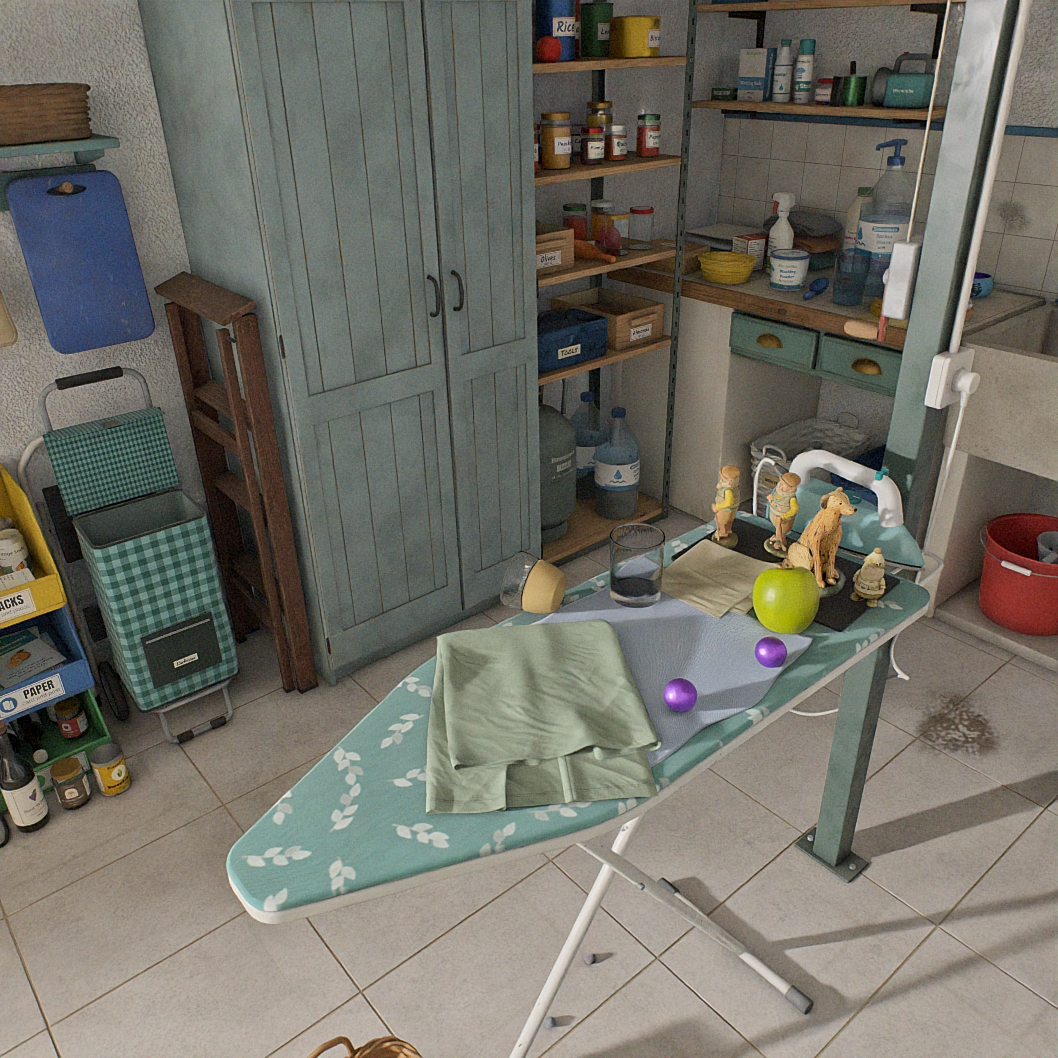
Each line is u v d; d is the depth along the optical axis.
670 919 1.946
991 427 2.507
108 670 2.481
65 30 2.090
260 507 2.370
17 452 2.347
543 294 3.294
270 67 1.917
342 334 2.252
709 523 1.614
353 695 2.632
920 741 2.408
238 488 2.564
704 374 3.269
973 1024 1.727
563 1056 1.692
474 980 1.832
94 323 2.264
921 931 1.906
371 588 2.603
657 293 3.316
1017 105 2.749
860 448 3.319
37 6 2.041
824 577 1.414
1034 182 2.769
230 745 2.458
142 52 2.206
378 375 2.362
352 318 2.254
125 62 2.190
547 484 3.136
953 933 1.900
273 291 2.099
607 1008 1.773
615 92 3.177
